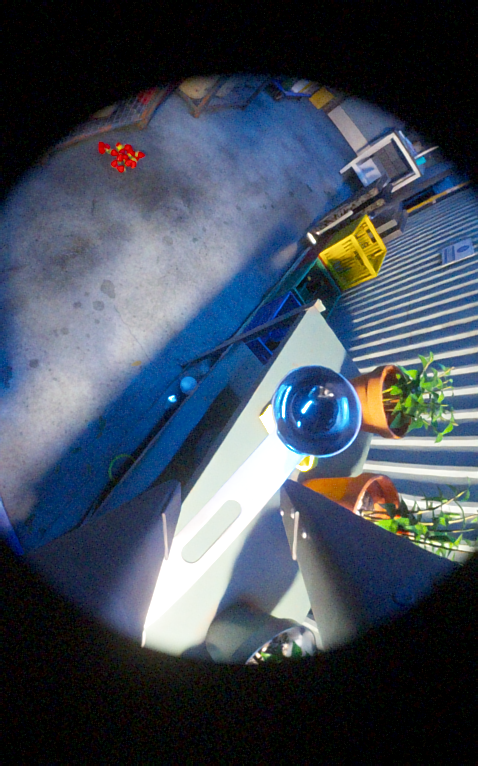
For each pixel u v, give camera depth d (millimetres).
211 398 828
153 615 86
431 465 611
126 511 79
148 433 1035
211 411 820
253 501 103
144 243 1309
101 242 1175
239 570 417
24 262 963
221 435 465
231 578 406
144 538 67
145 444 1021
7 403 865
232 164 1827
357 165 2835
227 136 1859
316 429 130
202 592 372
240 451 461
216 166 1722
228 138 1861
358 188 3266
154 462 690
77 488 958
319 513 80
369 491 475
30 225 988
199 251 1510
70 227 1095
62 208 1081
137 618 52
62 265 1056
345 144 3425
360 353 1209
